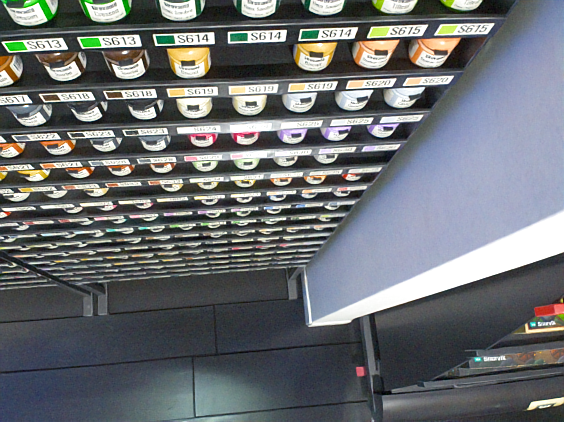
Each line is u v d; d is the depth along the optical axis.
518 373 1.118
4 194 0.675
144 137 0.544
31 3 0.336
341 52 0.457
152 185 0.663
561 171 0.383
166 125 0.500
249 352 1.667
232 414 1.621
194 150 0.585
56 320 1.652
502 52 0.451
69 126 0.492
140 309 1.677
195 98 0.474
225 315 1.690
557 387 1.468
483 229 0.506
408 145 0.690
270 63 0.450
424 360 1.123
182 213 0.800
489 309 0.827
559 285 0.645
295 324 1.697
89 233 0.898
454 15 0.374
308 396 1.646
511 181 0.451
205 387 1.633
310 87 0.451
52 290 1.673
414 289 0.842
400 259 0.751
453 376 1.119
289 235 1.022
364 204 0.920
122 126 0.496
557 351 1.022
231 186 0.735
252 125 0.514
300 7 0.378
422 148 0.643
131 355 1.641
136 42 0.368
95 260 1.144
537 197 0.415
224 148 0.588
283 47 0.454
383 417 1.432
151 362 1.641
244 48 0.452
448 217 0.582
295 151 0.591
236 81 0.433
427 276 0.684
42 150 0.573
